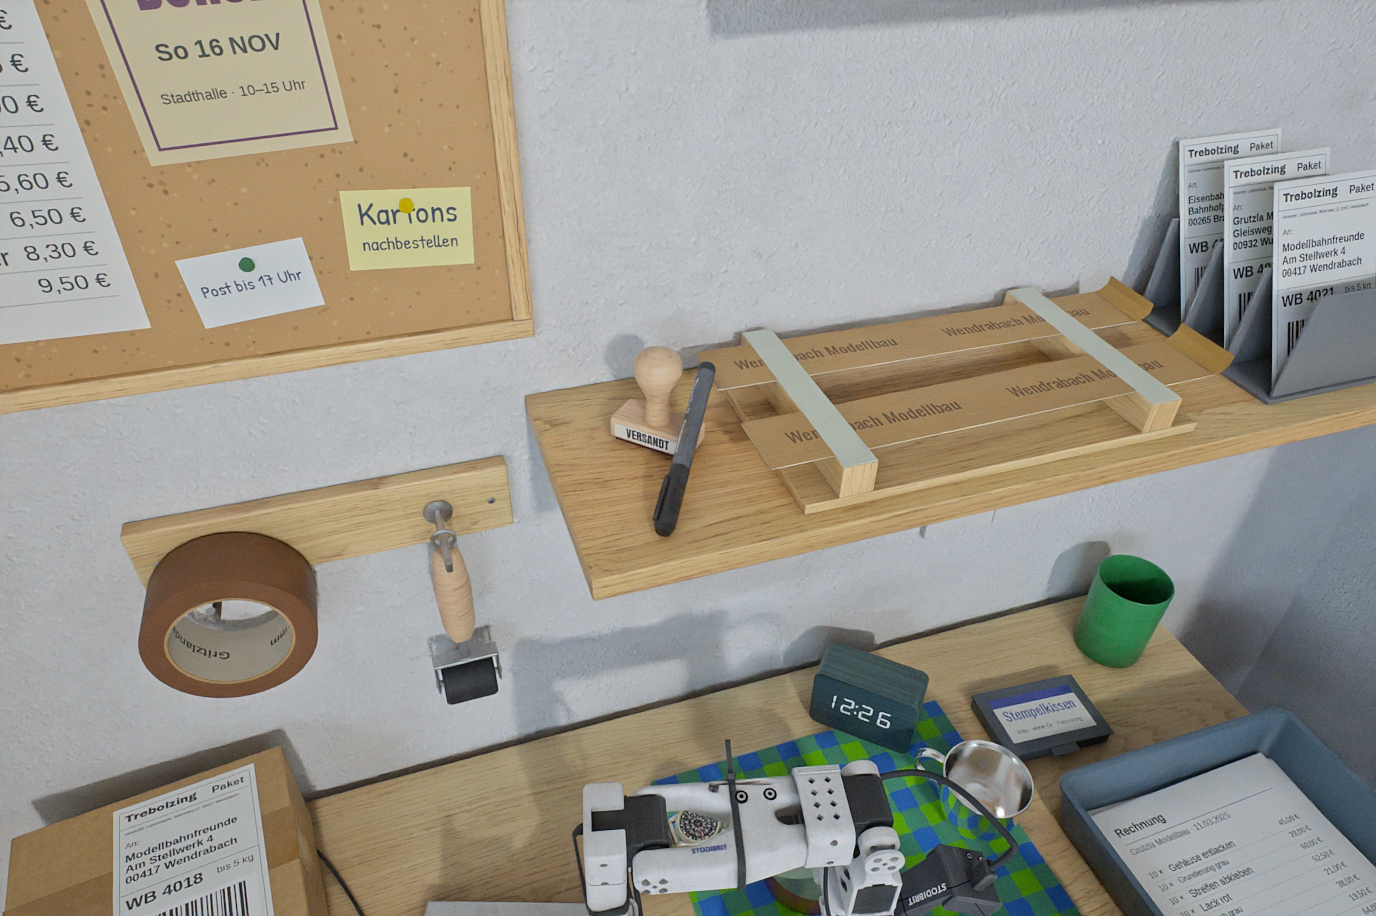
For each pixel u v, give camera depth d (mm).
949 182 689
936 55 625
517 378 669
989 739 912
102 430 593
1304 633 1274
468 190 564
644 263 647
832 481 583
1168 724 931
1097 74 675
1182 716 939
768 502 586
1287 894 788
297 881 676
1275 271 670
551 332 655
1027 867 808
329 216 548
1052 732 900
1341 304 645
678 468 574
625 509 579
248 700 770
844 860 555
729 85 591
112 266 526
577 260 629
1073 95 679
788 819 814
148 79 478
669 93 581
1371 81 764
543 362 668
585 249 626
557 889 786
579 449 626
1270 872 802
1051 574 1049
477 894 782
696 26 562
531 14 529
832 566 914
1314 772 857
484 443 693
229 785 735
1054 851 822
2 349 534
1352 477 1134
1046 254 762
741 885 541
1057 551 1025
